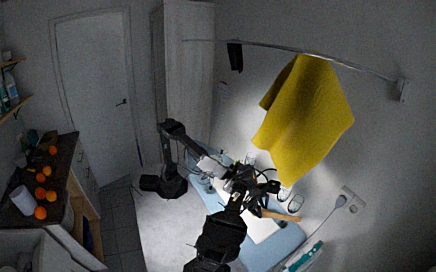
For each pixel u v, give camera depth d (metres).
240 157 1.169
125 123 1.950
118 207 1.767
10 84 0.820
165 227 0.779
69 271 0.620
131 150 2.151
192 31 1.047
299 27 0.531
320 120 0.320
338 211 0.492
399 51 0.196
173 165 0.956
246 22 0.806
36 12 0.833
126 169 2.200
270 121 0.462
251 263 0.559
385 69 0.265
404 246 0.156
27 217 0.620
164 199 0.942
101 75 1.536
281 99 0.416
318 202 0.599
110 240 1.385
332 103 0.293
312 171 0.630
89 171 1.651
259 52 0.795
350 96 0.418
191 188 1.020
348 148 0.455
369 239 0.321
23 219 0.598
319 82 0.306
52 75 1.180
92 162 1.807
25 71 1.029
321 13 0.413
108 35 1.405
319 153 0.332
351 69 0.387
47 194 0.727
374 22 0.240
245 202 0.564
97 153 1.819
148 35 1.382
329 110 0.301
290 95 0.397
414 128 0.197
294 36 0.571
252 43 0.393
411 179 0.201
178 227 0.781
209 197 0.910
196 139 1.502
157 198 0.947
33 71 1.072
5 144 0.858
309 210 0.649
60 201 0.779
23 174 0.910
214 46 1.159
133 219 1.645
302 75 0.356
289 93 0.396
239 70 0.755
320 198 0.589
